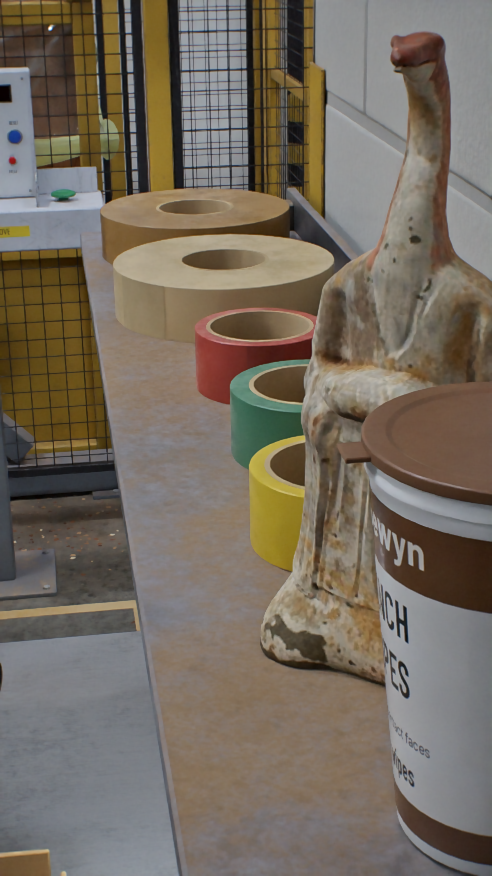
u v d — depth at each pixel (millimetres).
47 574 3643
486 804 513
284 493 759
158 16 3480
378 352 620
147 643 704
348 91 1376
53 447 3891
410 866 539
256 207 1450
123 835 1380
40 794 1446
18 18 3819
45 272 4147
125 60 5650
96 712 1589
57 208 3224
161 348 1160
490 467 475
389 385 605
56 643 1738
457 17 1001
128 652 1715
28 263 4129
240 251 1277
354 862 541
